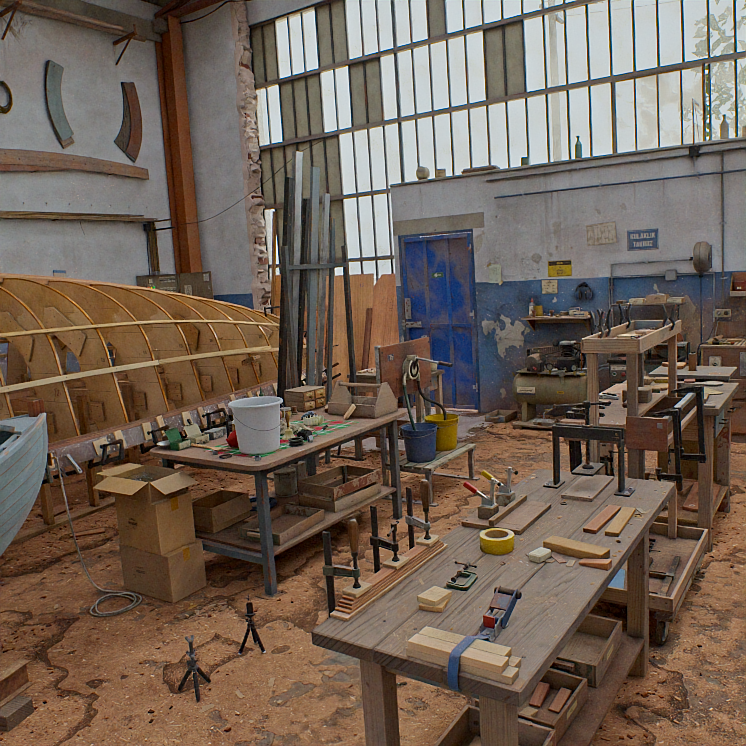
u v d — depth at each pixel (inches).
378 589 78.12
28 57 331.86
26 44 330.74
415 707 108.90
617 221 279.95
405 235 334.67
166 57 394.34
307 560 168.94
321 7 356.35
